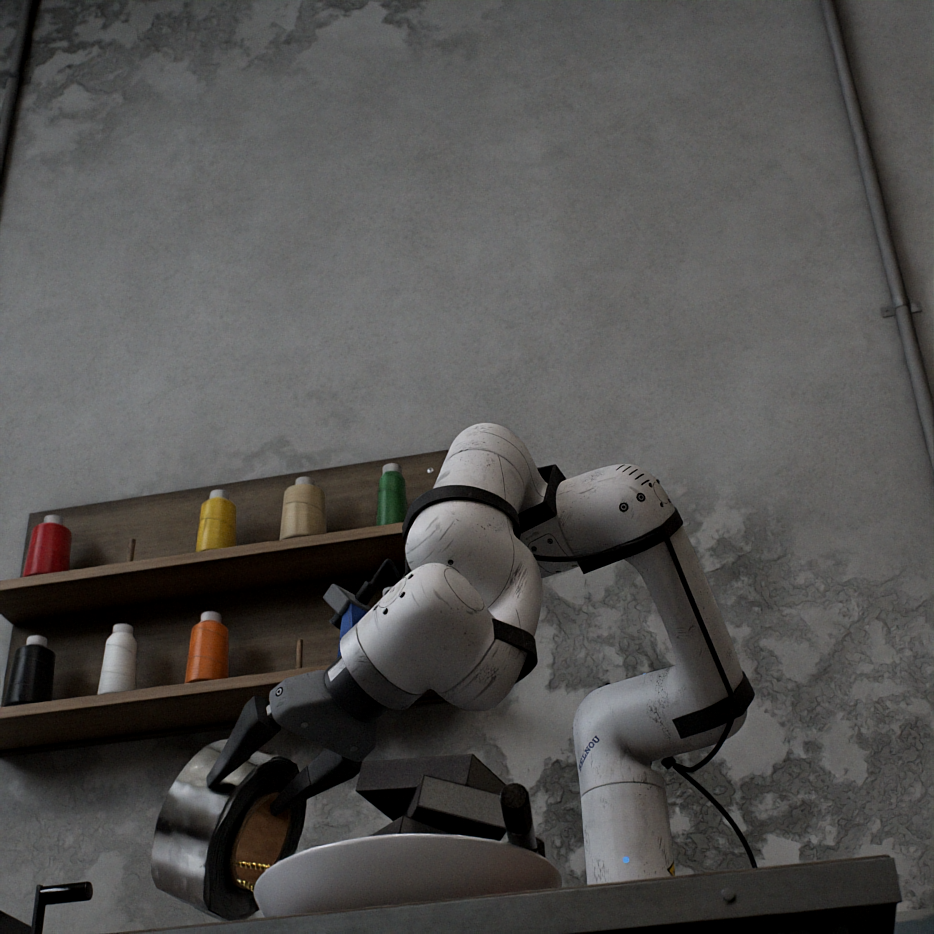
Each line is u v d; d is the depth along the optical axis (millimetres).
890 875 865
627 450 1899
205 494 1992
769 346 1936
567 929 890
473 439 1285
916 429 1824
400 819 1061
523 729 1729
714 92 2195
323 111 2358
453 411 1992
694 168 2125
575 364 1989
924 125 2074
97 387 2154
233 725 1801
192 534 1962
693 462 1869
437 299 2101
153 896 1720
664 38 2277
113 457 2079
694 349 1959
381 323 2100
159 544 1965
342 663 1140
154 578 1852
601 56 2286
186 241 2271
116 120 2456
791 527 1791
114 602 1904
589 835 1303
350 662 1121
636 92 2229
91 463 2082
